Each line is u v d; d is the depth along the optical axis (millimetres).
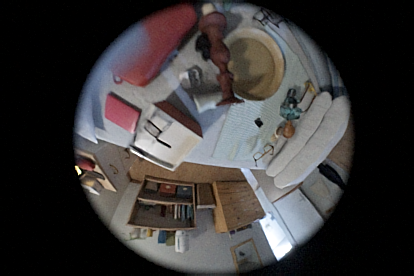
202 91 239
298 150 386
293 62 212
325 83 285
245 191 1581
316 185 1145
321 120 287
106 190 539
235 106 284
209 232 972
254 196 1510
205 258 611
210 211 1320
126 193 914
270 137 412
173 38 115
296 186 854
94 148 241
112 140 242
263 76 224
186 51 167
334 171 902
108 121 201
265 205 2141
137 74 131
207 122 299
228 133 340
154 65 138
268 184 1197
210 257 636
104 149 292
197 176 1387
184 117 240
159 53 124
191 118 279
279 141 456
